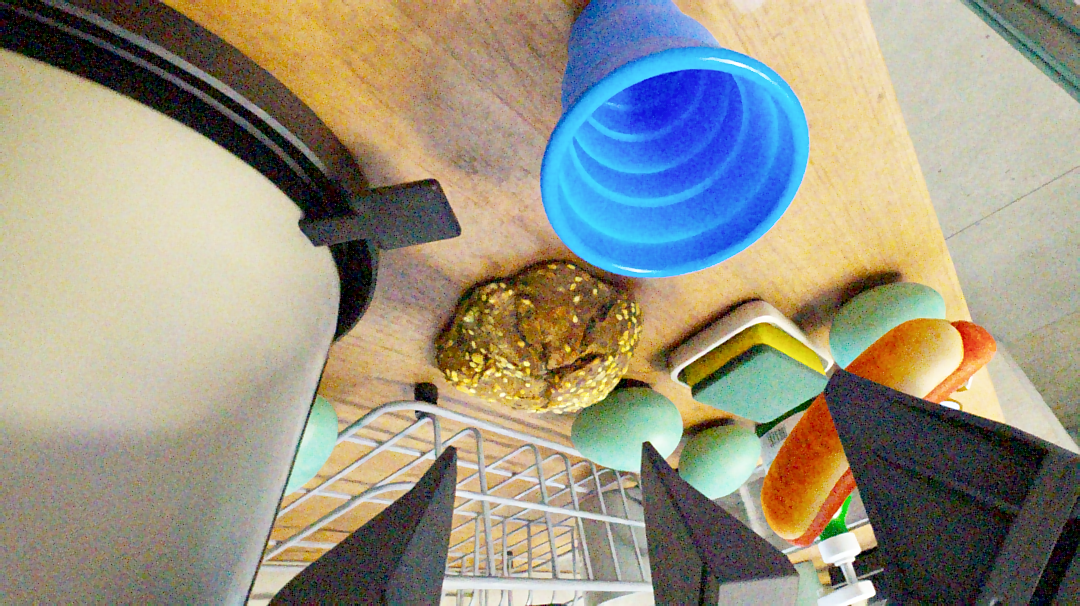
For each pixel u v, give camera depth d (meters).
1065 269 2.311
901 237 0.336
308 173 0.193
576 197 0.174
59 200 0.127
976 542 0.170
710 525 0.145
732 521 0.147
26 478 0.107
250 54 0.175
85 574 0.109
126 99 0.148
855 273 0.355
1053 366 3.225
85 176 0.133
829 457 0.224
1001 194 1.793
